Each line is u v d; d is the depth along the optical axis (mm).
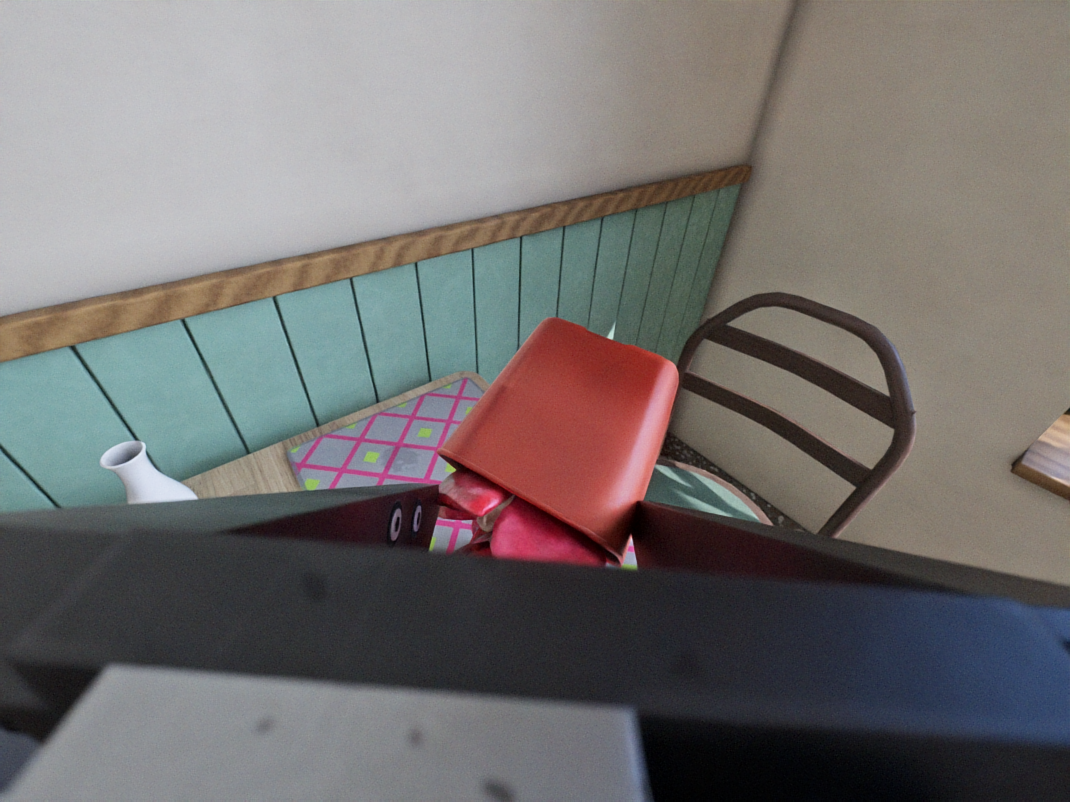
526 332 849
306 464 563
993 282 791
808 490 1216
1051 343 761
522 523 112
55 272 420
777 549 55
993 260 782
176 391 524
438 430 619
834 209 944
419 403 663
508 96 608
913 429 651
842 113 878
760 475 1323
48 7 344
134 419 511
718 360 1302
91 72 374
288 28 436
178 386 522
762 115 991
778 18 865
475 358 800
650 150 829
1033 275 750
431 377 758
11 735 340
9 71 348
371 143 532
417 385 747
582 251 832
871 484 701
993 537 920
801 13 875
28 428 456
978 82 725
